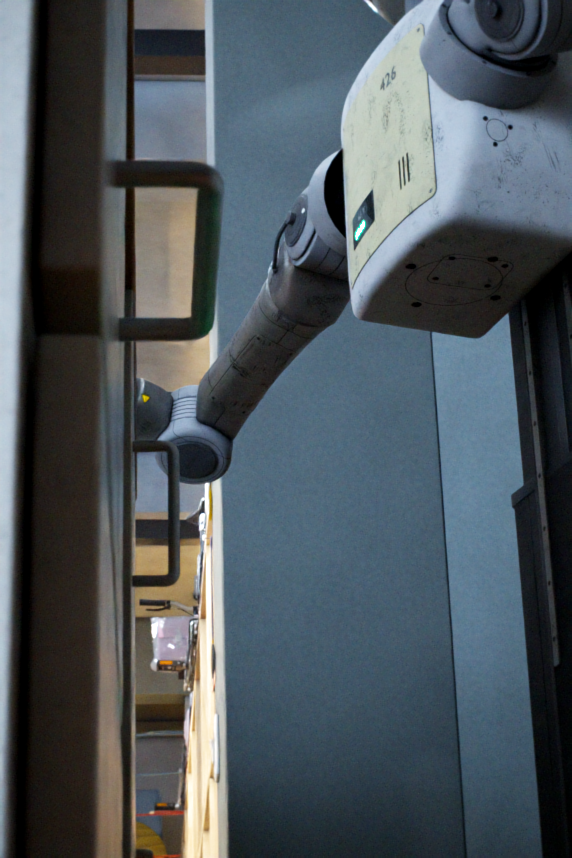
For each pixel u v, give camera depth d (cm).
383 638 353.6
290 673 349.6
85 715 43.3
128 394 156.4
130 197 148.1
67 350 47.2
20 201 46.1
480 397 376.1
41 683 43.5
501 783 343.2
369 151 204.8
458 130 189.9
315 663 350.7
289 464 367.4
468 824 339.6
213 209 69.1
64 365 47.0
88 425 46.4
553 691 190.9
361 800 340.3
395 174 197.4
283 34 410.2
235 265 385.2
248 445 368.5
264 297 232.3
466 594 358.4
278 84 404.6
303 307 228.6
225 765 341.7
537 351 205.3
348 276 226.0
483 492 367.5
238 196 392.1
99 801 43.8
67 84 50.5
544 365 203.5
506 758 345.3
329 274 226.7
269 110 401.6
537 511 199.2
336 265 224.0
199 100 661.3
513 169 189.9
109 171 56.2
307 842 336.5
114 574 68.8
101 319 50.8
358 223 205.6
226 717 345.3
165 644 849.3
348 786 341.3
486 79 188.5
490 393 376.6
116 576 70.7
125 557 150.3
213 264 72.9
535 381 203.6
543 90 194.5
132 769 150.0
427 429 372.4
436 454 370.3
